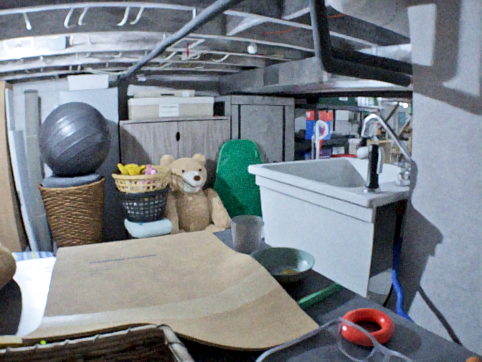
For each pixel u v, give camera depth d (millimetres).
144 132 3018
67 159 2105
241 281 472
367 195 748
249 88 3230
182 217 2930
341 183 1425
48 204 2117
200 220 2985
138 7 1489
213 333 354
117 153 2905
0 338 251
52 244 2964
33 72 2323
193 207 2959
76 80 2568
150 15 1535
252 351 340
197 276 514
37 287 443
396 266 749
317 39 646
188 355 245
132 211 2541
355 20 1660
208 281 494
